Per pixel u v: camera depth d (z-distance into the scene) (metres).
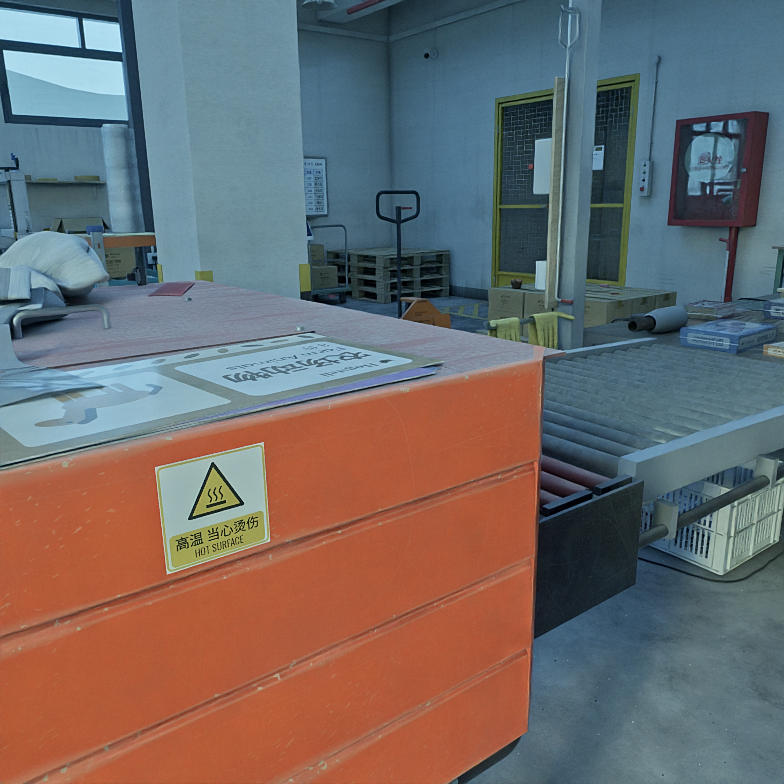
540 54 6.989
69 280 0.964
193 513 0.429
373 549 0.527
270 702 0.498
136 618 0.424
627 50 6.230
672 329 2.150
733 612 1.956
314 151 8.488
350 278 9.165
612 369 1.676
